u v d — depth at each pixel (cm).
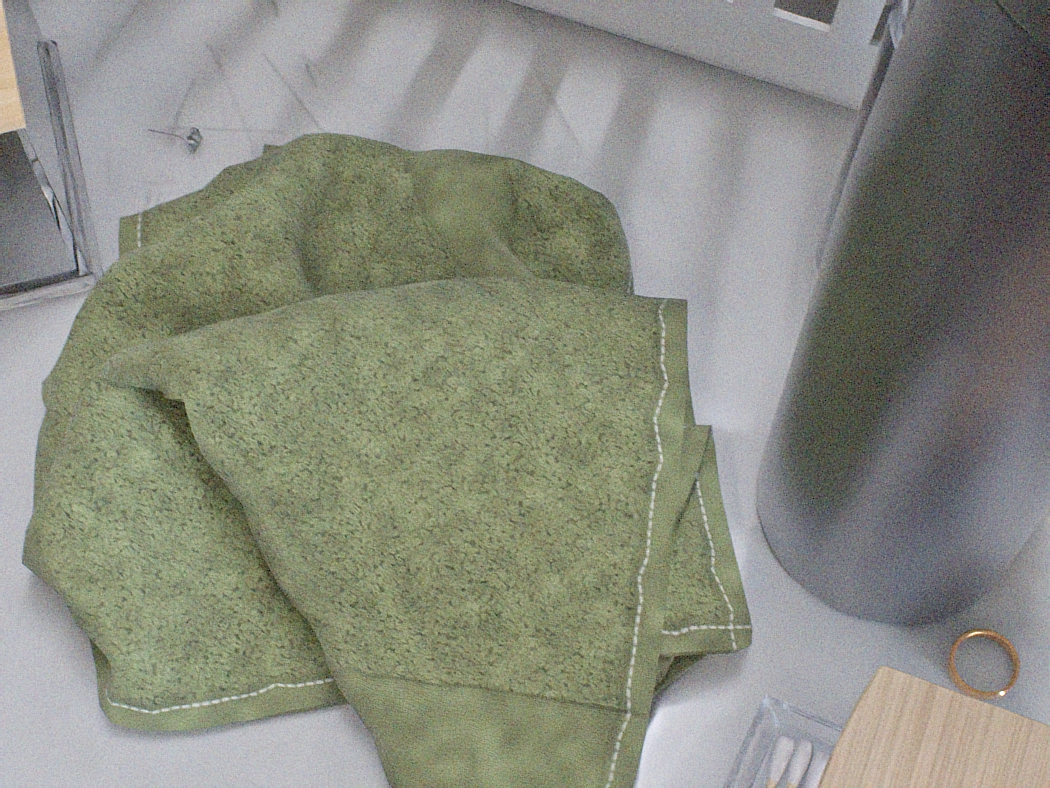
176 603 50.3
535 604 48.0
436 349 50.3
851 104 59.0
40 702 50.8
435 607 48.3
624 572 48.6
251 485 49.0
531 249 55.7
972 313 35.9
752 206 58.3
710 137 59.6
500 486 49.1
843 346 41.0
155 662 49.5
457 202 54.1
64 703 50.8
